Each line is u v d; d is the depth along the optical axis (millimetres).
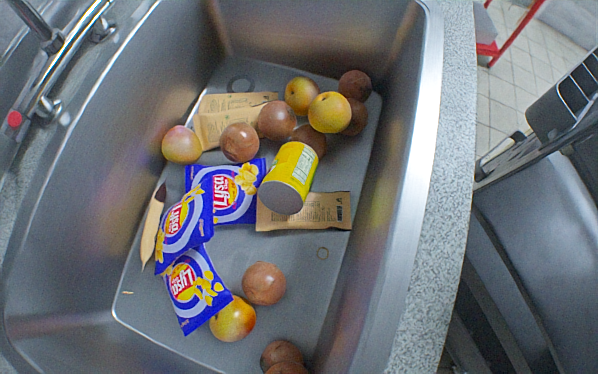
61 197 292
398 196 268
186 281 413
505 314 580
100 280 404
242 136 476
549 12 1602
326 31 486
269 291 410
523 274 414
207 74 591
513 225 442
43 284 274
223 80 610
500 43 1558
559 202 458
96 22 304
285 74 617
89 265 371
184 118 560
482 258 627
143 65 382
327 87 608
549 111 268
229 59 630
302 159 452
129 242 476
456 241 255
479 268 619
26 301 243
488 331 701
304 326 456
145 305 455
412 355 221
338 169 548
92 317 381
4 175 260
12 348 193
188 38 472
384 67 525
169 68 451
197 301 400
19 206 251
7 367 185
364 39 476
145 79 399
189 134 491
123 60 337
